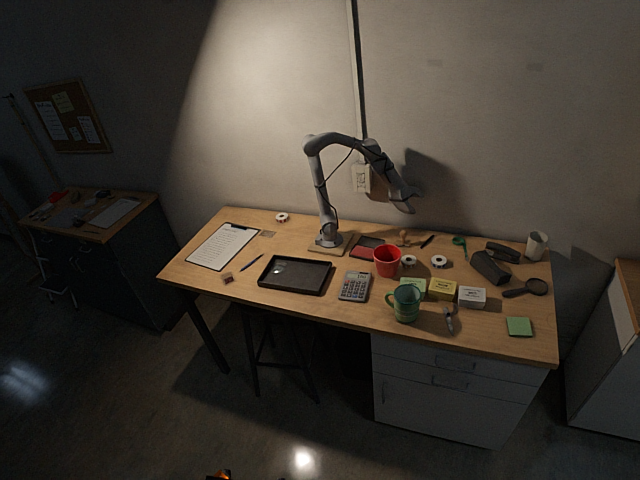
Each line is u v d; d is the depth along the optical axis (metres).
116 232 1.907
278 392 2.017
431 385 1.347
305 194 1.744
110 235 1.872
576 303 1.546
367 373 1.938
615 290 1.315
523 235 1.444
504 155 1.268
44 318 2.713
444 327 1.189
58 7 1.519
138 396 2.075
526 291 1.254
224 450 1.776
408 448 1.680
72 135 2.094
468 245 1.487
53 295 2.933
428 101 1.252
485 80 1.129
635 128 1.025
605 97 1.008
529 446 1.583
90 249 1.984
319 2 1.154
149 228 2.157
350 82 1.312
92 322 2.616
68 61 1.723
